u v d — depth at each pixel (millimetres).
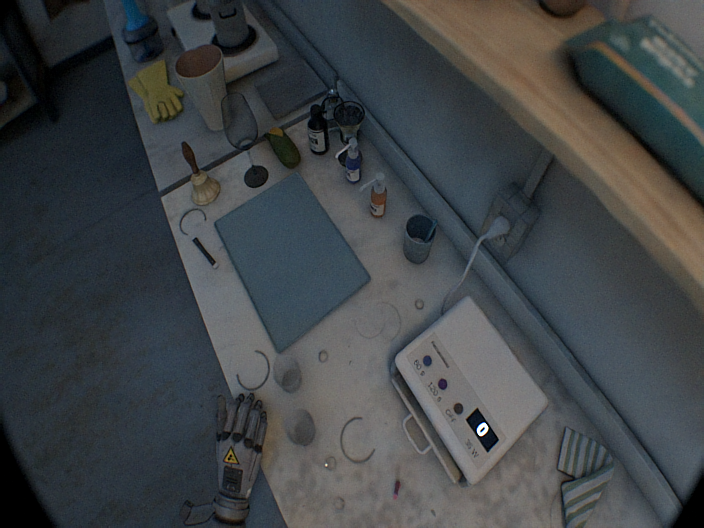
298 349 760
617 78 273
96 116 2453
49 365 1575
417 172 912
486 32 359
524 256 708
